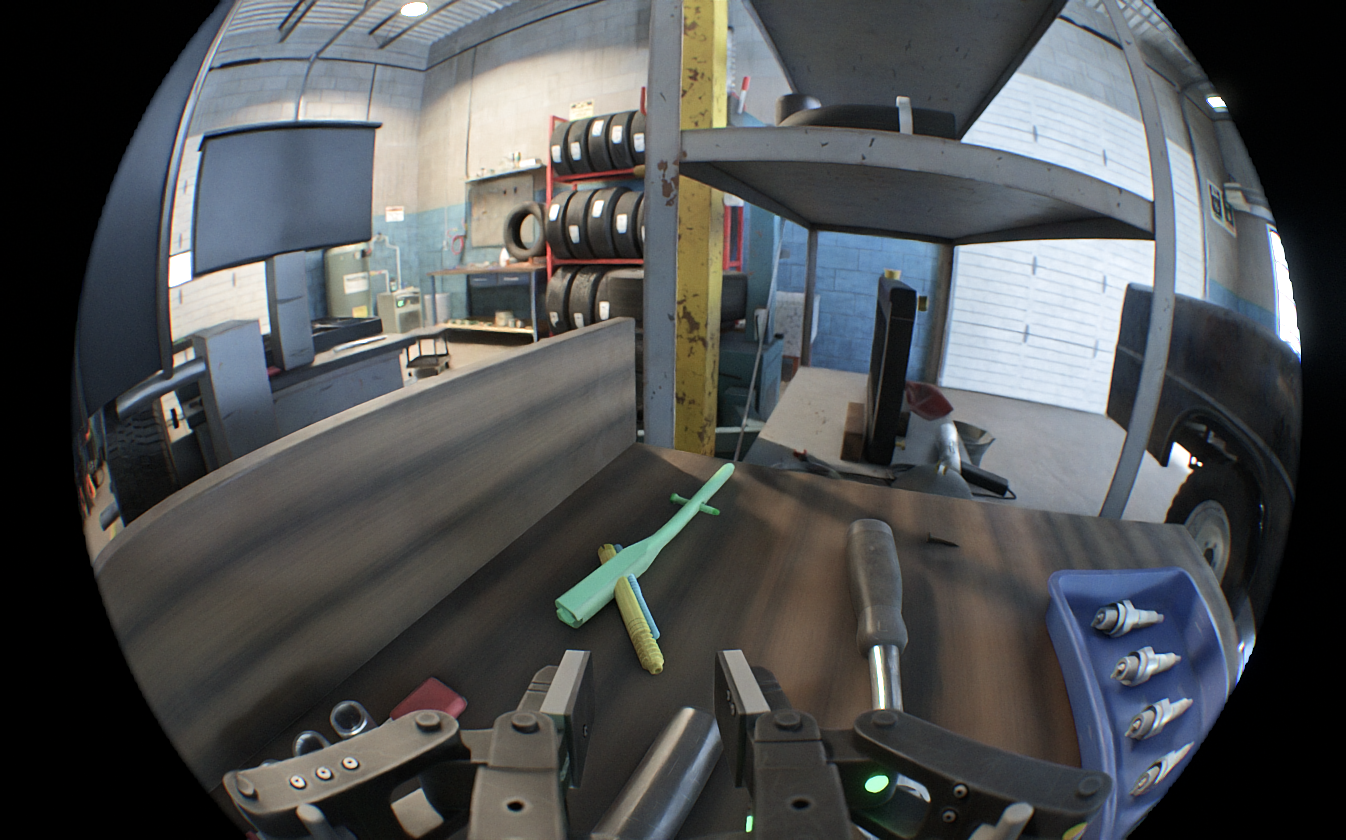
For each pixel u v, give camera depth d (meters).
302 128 0.564
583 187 4.481
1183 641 0.118
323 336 0.835
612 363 0.377
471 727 0.150
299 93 3.015
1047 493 1.926
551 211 3.865
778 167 0.540
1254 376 0.429
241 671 0.094
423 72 4.710
